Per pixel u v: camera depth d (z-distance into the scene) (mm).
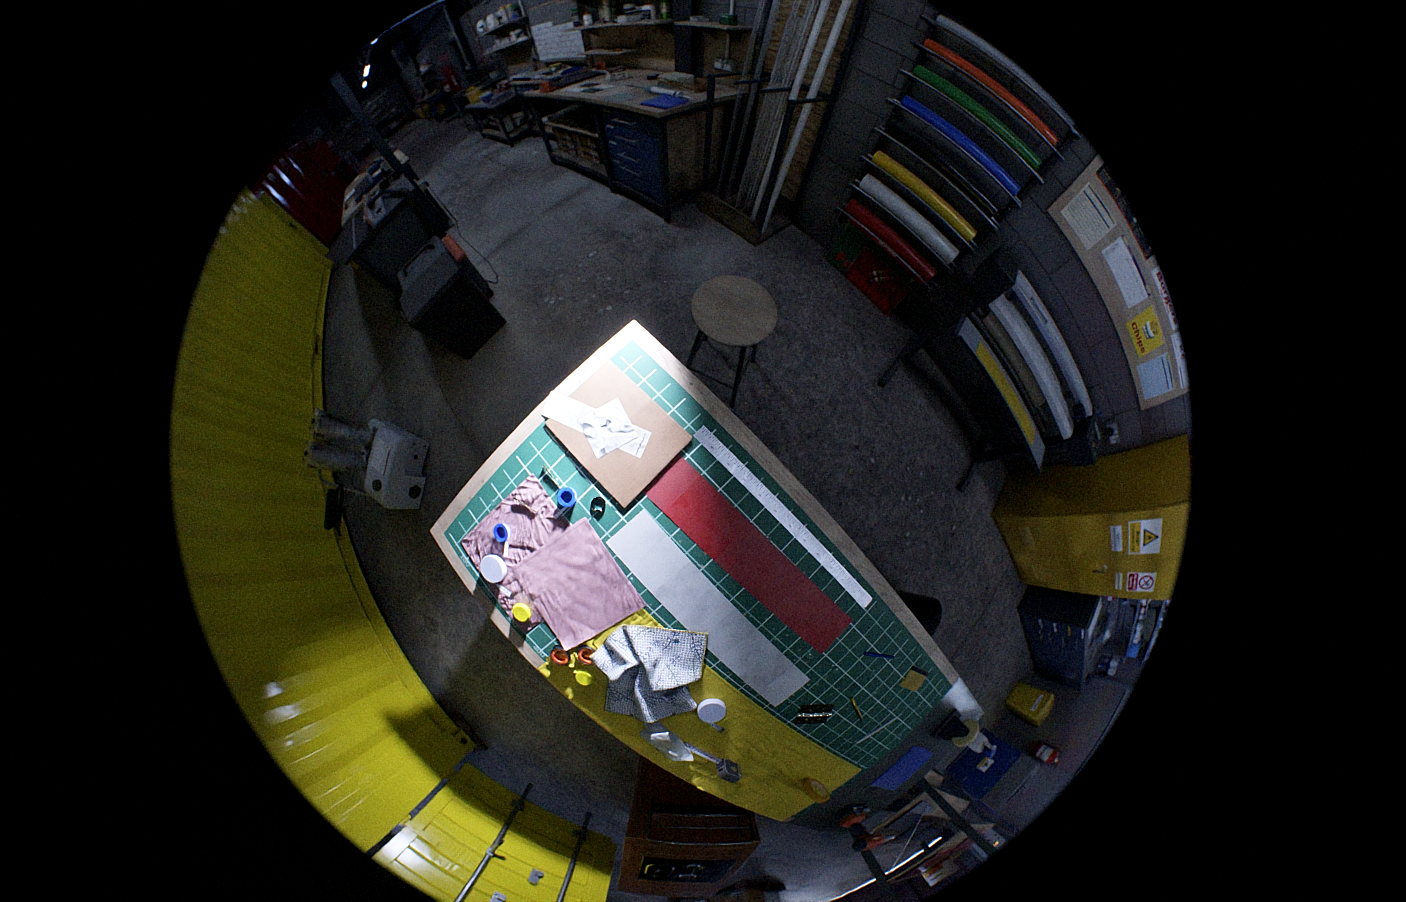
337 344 1806
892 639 626
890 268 1469
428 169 2230
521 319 1742
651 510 686
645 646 624
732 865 513
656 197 1675
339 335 1822
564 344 1708
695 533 678
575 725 1378
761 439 1618
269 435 862
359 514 1565
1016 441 1375
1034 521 1099
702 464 700
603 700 616
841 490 1575
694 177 1608
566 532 678
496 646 1455
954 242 988
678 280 1762
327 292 1967
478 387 1681
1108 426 524
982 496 1548
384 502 1240
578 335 1715
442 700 1365
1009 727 991
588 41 891
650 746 592
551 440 711
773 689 617
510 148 2134
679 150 1315
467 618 1478
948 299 1291
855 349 1693
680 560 669
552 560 669
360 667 902
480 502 690
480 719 1356
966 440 1606
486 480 698
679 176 1525
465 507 689
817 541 671
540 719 1379
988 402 1468
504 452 708
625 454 700
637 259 1792
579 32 754
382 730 698
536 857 542
